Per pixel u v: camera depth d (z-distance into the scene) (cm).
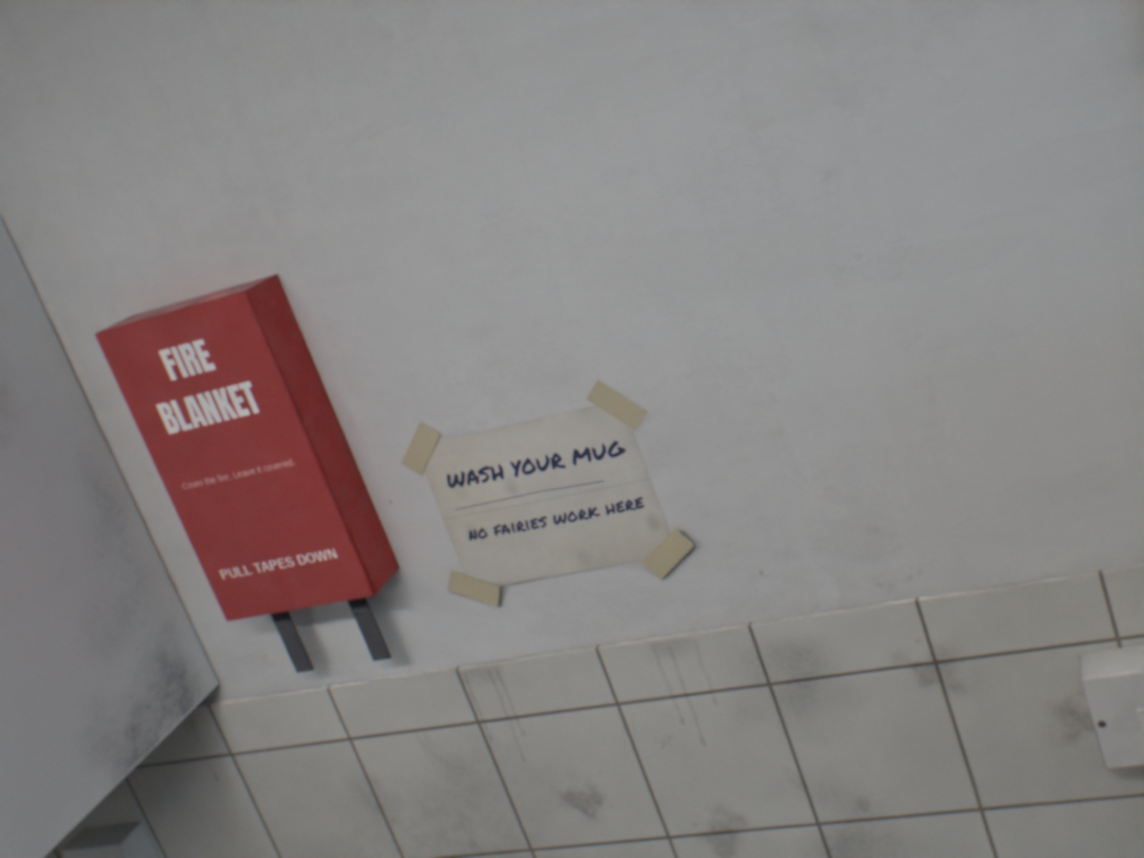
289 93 103.5
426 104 100.7
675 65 94.4
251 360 106.8
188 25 103.9
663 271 100.0
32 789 104.6
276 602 114.7
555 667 114.3
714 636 108.8
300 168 105.5
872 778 109.2
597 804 118.1
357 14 99.7
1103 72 86.8
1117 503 96.4
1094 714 97.7
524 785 119.7
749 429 102.5
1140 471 95.2
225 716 126.9
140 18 104.9
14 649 106.0
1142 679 95.7
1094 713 97.6
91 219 112.7
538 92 97.9
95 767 110.7
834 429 100.5
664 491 106.4
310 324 110.2
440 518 113.3
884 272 95.4
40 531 111.0
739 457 103.5
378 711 121.4
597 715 114.8
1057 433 95.9
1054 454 96.5
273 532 112.2
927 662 104.2
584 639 113.4
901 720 106.6
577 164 99.0
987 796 106.8
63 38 107.4
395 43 99.7
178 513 114.3
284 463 109.4
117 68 107.0
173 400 110.3
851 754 109.0
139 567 120.4
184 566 123.0
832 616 105.1
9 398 111.2
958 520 100.3
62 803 106.9
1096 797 104.1
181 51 104.9
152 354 109.3
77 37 107.0
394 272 106.4
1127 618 98.4
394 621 118.4
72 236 113.8
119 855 132.2
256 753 127.5
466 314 105.9
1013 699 103.2
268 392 107.4
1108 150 88.4
